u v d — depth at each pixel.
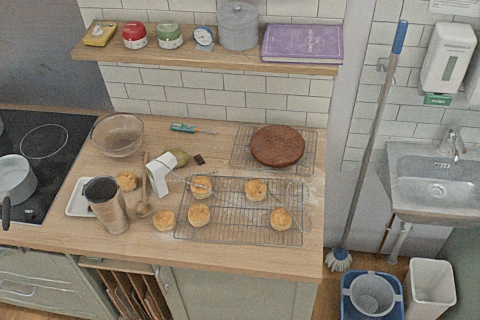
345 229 1.999
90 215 1.396
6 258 1.587
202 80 1.548
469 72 1.313
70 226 1.390
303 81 1.485
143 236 1.356
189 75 1.540
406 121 1.560
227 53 1.265
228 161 1.547
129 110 1.723
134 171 1.532
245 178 1.493
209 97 1.605
